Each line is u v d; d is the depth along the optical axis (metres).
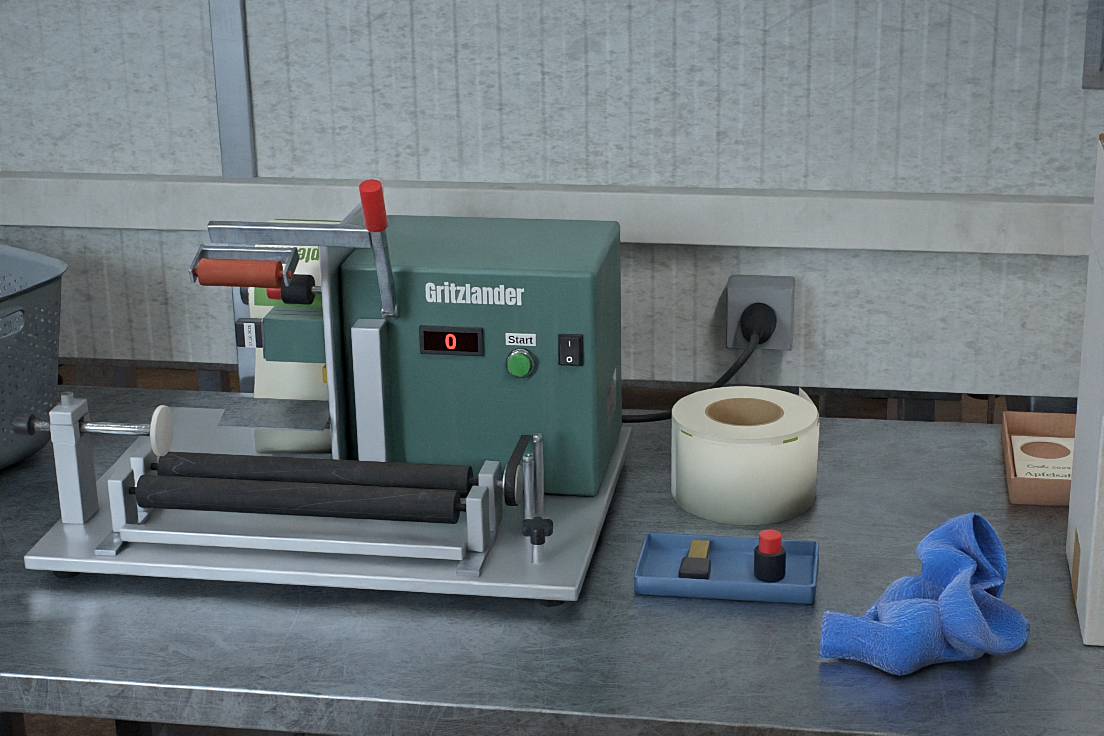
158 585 1.864
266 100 2.264
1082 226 2.123
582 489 1.961
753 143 2.187
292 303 1.928
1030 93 2.117
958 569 1.724
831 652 1.697
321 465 1.907
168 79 2.275
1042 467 2.074
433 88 2.226
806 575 1.851
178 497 1.868
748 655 1.711
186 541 1.860
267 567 1.828
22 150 2.337
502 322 1.913
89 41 2.275
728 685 1.662
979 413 4.672
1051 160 2.138
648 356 2.296
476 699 1.648
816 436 1.989
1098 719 1.597
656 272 2.258
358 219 1.992
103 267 2.373
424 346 1.931
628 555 1.906
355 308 1.934
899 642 1.657
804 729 1.595
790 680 1.668
